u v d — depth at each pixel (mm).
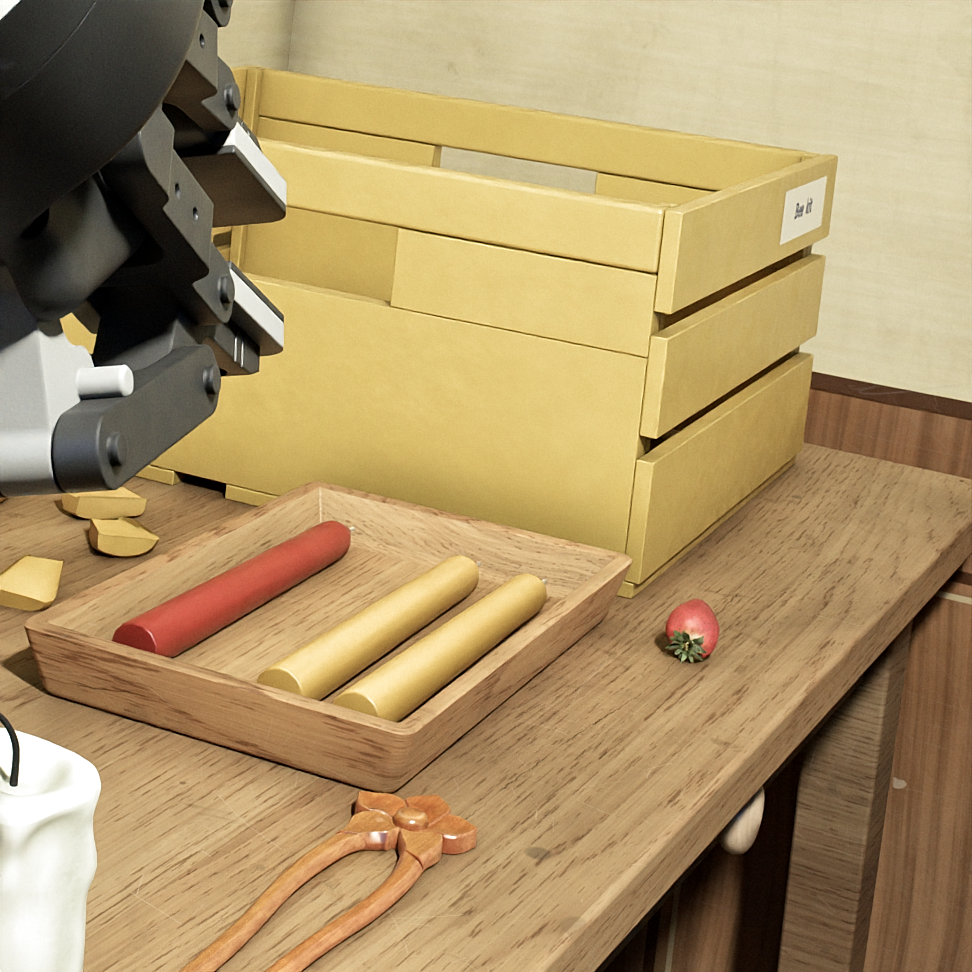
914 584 1115
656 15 1468
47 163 288
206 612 902
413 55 1551
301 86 1423
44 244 308
